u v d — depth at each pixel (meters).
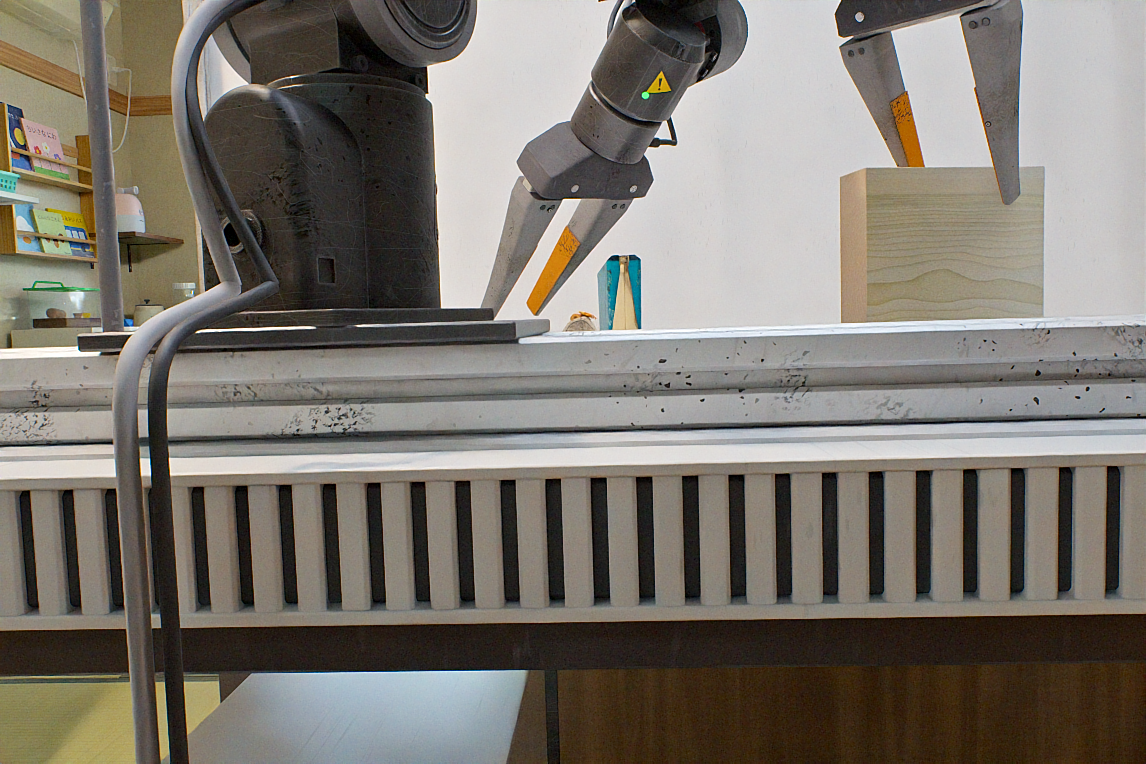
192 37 0.261
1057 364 0.280
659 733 1.185
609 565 0.244
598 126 0.568
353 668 0.290
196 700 2.072
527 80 1.068
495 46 1.064
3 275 3.078
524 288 1.085
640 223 1.071
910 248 0.580
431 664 0.289
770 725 1.177
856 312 0.592
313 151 0.285
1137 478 0.235
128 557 0.209
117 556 0.253
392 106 0.314
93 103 0.799
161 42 3.857
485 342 0.283
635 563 0.243
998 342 0.275
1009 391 0.276
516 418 0.284
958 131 1.048
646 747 1.187
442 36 0.318
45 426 0.291
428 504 0.245
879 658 0.282
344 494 0.245
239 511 0.250
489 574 0.245
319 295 0.288
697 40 0.544
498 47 1.064
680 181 1.071
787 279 1.073
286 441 0.283
